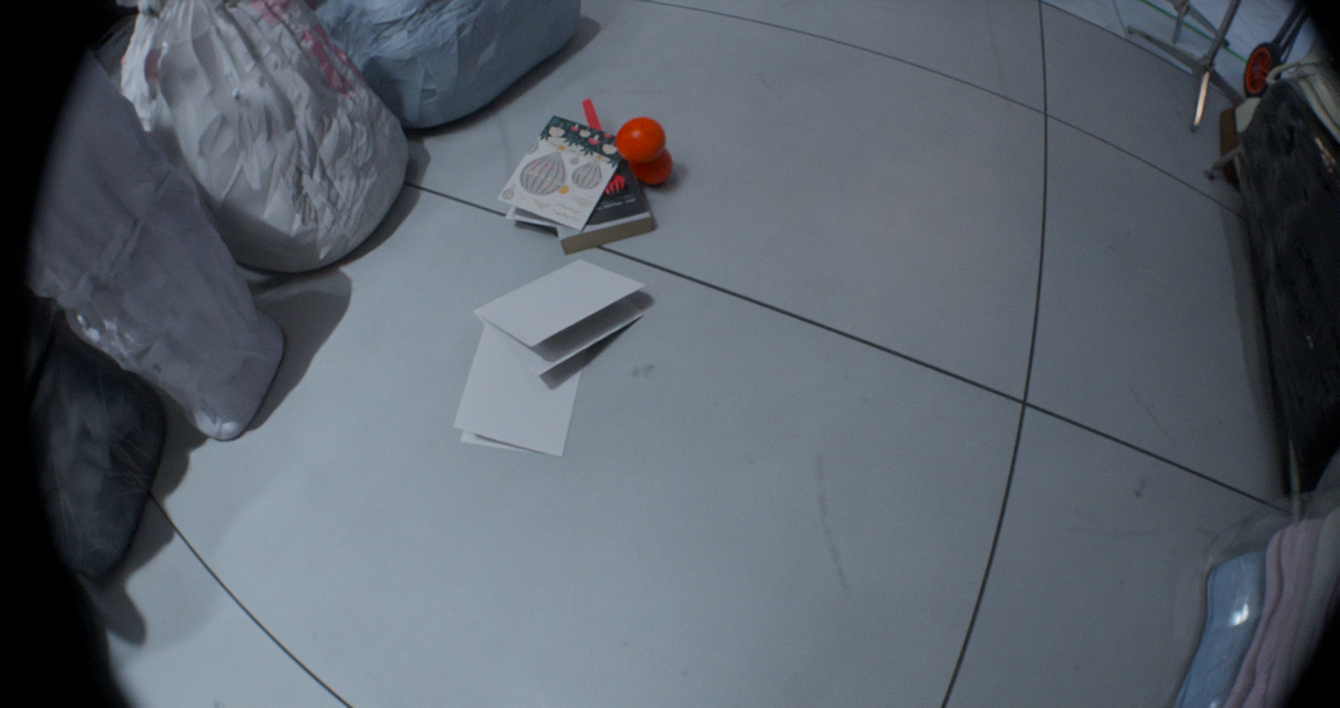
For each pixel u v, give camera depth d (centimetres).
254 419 60.6
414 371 64.5
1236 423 59.1
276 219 61.8
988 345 66.1
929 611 50.8
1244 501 53.2
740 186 79.0
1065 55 104.0
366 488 56.9
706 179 79.7
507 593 52.0
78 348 42.3
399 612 50.2
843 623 50.6
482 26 76.2
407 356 65.6
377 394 62.9
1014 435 60.1
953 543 54.2
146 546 50.0
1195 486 55.2
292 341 66.7
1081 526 54.1
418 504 56.3
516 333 58.6
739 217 76.0
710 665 48.8
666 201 77.6
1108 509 54.8
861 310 68.6
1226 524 52.0
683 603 51.9
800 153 82.6
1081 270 72.3
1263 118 56.5
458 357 65.5
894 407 62.2
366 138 66.8
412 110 80.3
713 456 59.6
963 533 54.7
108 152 32.1
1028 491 56.6
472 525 55.4
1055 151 85.5
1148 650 45.7
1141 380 63.2
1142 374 63.6
